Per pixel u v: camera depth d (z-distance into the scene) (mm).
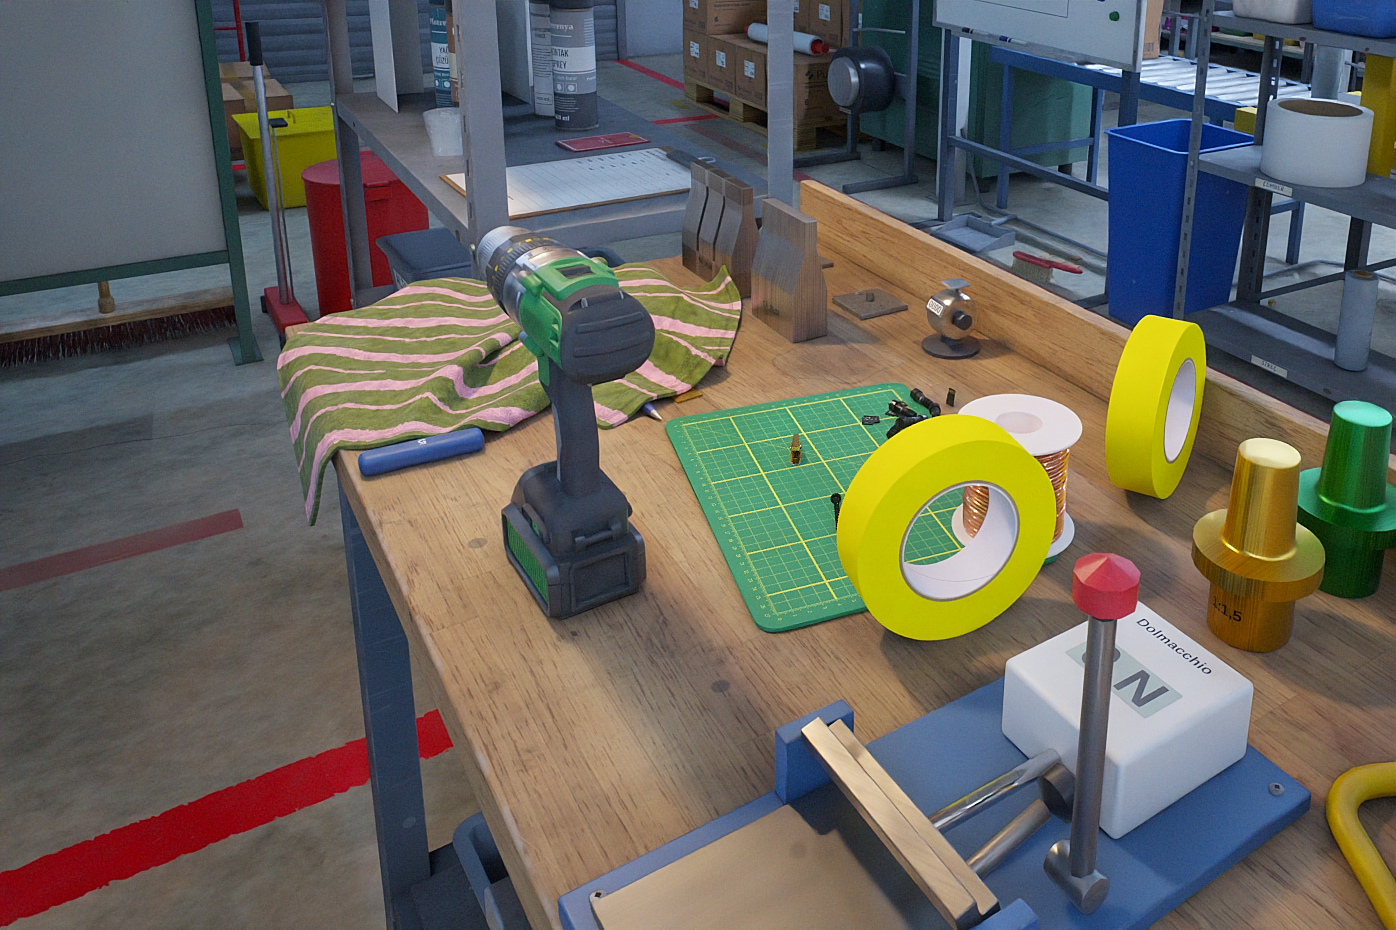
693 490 874
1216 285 3319
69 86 2547
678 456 919
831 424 980
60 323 2818
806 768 577
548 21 1822
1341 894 552
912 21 4524
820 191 1423
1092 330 1050
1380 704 680
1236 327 3106
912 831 506
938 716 640
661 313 1156
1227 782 602
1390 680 701
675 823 577
